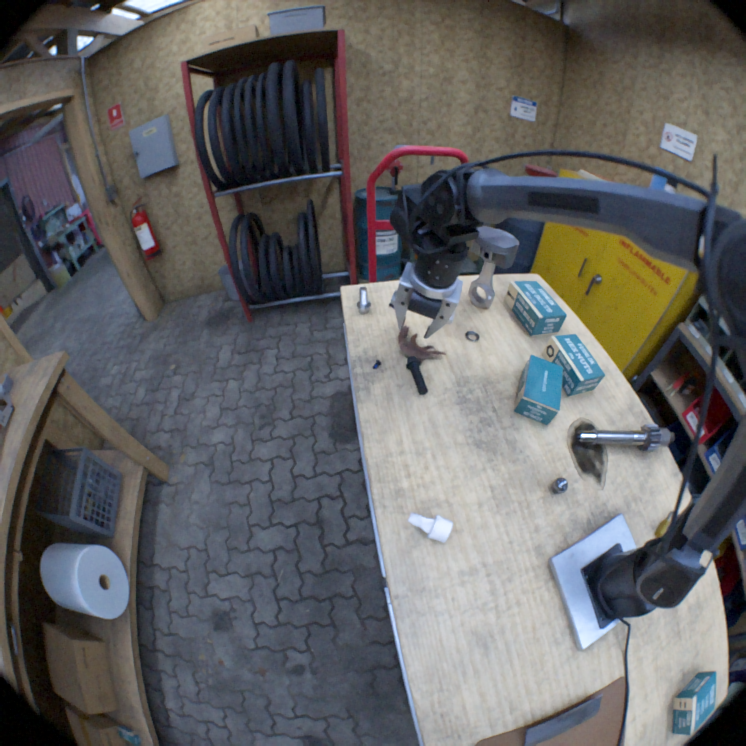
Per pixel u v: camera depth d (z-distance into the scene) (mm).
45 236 2632
